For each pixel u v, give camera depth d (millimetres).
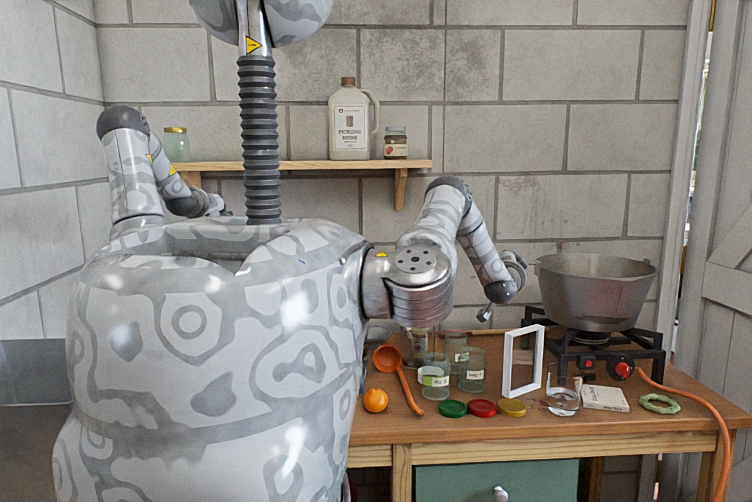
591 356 1240
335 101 1426
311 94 1536
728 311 1554
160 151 817
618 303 1243
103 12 1456
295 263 435
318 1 549
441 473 1170
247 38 544
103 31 1466
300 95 1535
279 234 500
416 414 1162
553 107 1589
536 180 1632
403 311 564
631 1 1539
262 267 412
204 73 1505
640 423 1125
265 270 412
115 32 1468
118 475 401
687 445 1171
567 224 1667
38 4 1179
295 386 421
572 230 1673
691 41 1556
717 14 1542
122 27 1470
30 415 670
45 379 889
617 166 1639
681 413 1154
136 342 376
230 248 517
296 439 424
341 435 493
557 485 1195
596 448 1158
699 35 1558
